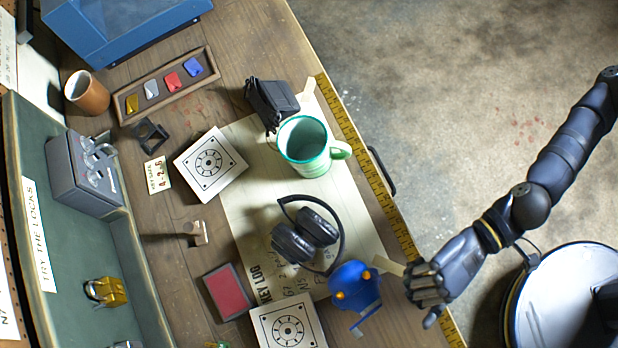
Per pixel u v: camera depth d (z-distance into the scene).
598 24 1.895
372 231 0.840
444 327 0.764
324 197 0.874
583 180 1.687
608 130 0.675
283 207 0.830
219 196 0.908
